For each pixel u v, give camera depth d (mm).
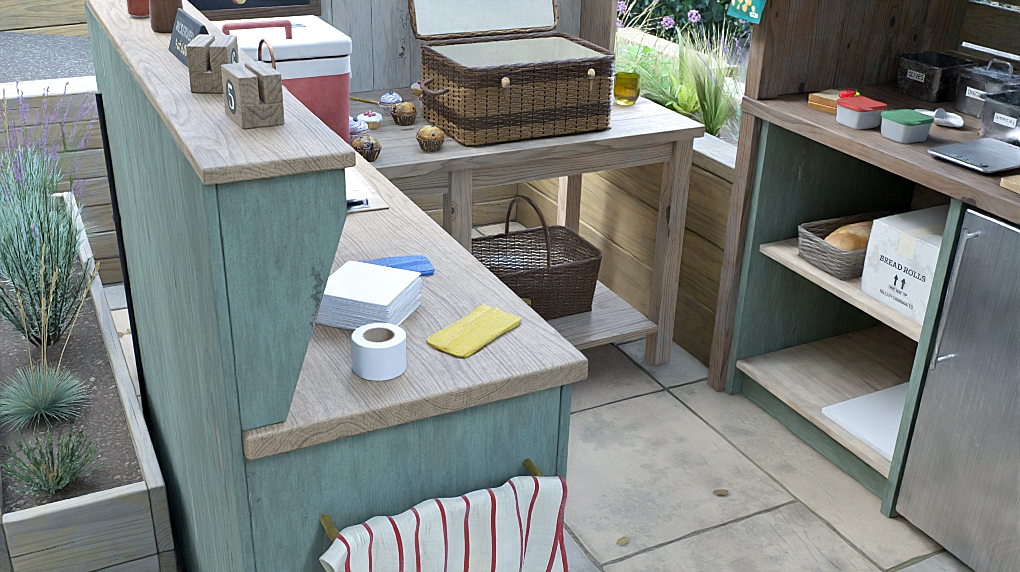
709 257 3132
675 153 2921
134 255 1963
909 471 2451
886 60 2876
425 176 2606
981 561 2300
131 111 1581
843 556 2427
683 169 2954
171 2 1648
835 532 2514
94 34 1923
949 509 2358
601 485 2651
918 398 2408
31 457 1875
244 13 2849
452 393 1336
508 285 3015
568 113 2740
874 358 3056
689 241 3213
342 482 1332
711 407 3014
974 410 2245
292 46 2298
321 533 1350
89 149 3425
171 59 1503
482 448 1417
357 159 2169
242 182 1109
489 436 1414
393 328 1379
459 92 2621
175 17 1659
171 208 1349
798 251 2833
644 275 3477
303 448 1283
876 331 3215
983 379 2209
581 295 3168
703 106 3465
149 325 1931
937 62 2836
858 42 2802
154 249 1623
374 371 1344
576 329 3122
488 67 2576
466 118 2620
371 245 1757
